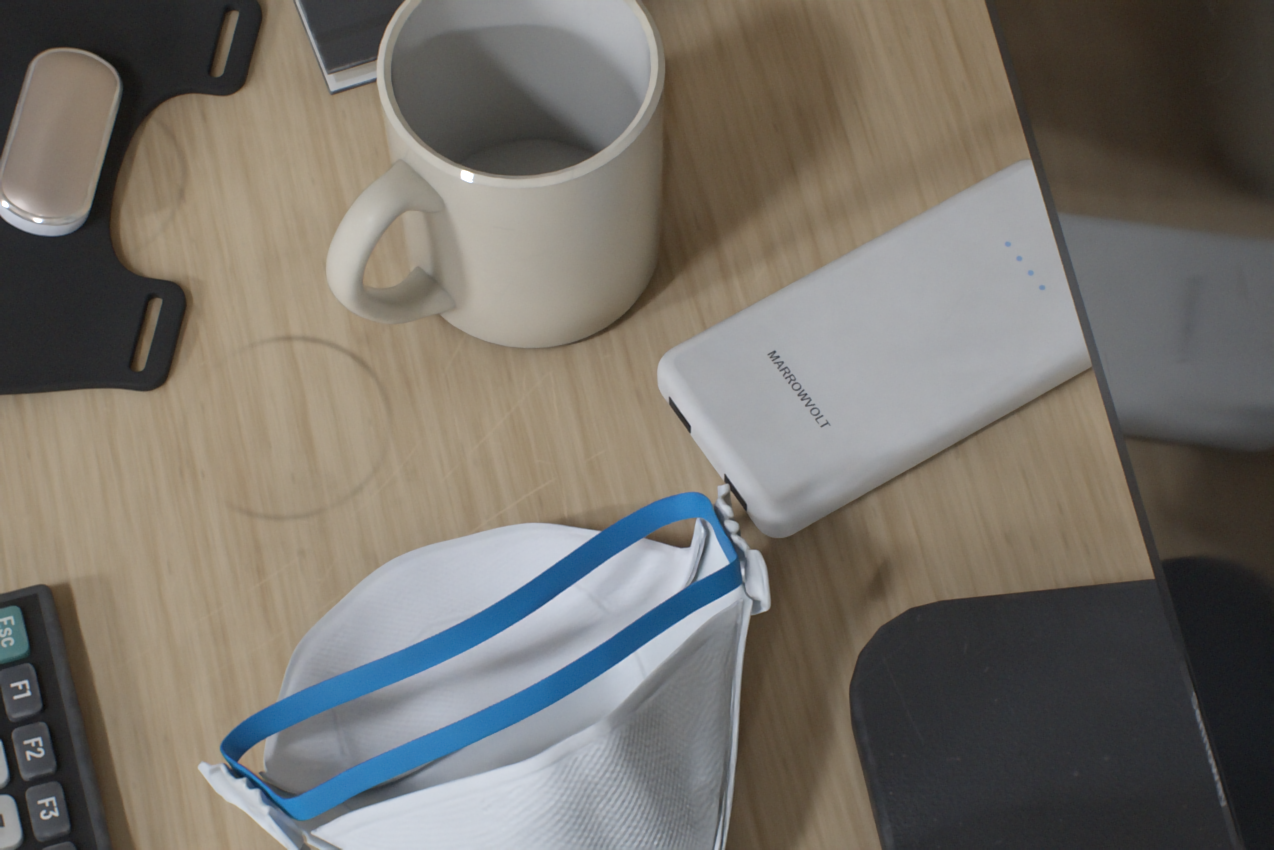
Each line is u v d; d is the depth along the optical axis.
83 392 1.135
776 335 1.122
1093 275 0.961
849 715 1.079
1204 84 0.813
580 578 1.049
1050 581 1.099
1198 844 1.043
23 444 1.126
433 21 1.100
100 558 1.107
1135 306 0.919
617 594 1.076
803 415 1.109
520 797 0.990
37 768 1.059
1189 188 0.843
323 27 1.183
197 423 1.129
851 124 1.178
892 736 1.060
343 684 1.032
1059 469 1.117
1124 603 1.080
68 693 1.074
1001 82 1.185
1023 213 1.142
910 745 1.059
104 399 1.134
